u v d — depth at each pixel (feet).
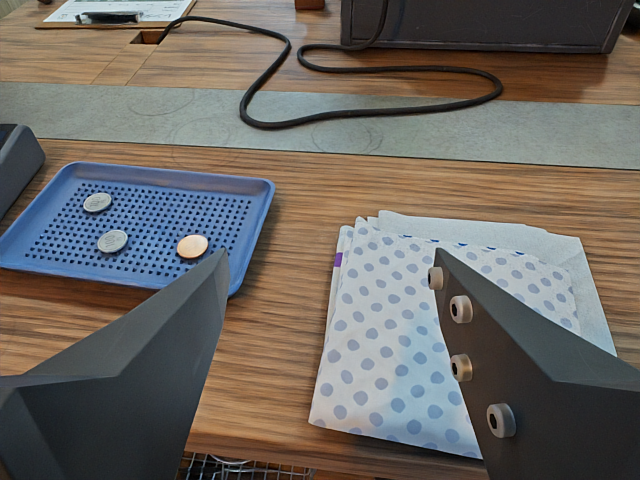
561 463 0.230
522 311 0.297
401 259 1.032
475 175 1.322
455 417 0.776
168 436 0.306
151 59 1.922
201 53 1.945
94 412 0.223
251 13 2.232
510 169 1.336
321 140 1.465
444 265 0.373
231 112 1.599
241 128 1.528
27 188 1.347
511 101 1.591
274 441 0.830
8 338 0.993
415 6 1.755
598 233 1.151
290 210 1.245
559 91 1.639
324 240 1.165
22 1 7.076
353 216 1.222
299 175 1.347
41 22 2.221
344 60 1.856
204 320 0.354
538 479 0.252
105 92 1.728
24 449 0.178
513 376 0.271
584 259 1.083
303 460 0.878
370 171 1.350
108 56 1.957
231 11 2.258
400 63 1.823
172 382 0.307
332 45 1.903
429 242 1.072
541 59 1.810
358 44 1.893
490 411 0.284
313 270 1.099
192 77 1.799
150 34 2.148
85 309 1.040
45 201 1.254
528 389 0.255
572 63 1.780
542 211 1.212
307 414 0.859
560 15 1.711
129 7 2.317
